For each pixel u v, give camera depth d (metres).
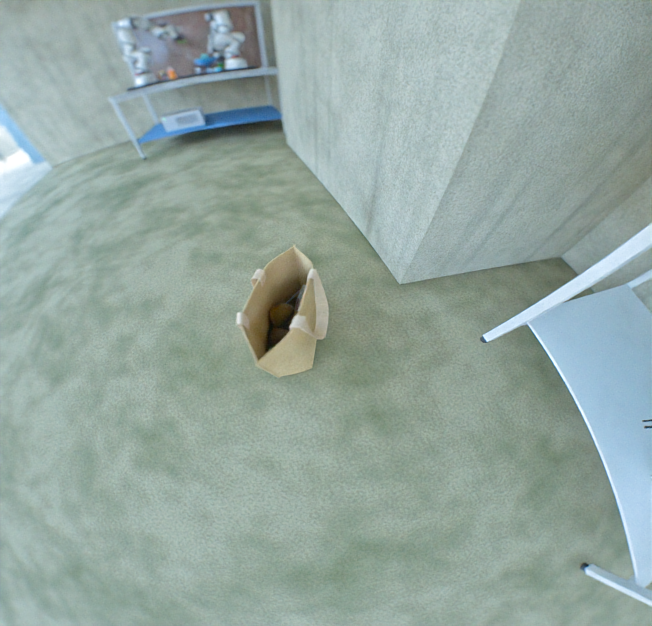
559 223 0.830
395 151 0.665
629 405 0.542
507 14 0.140
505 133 0.395
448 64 0.307
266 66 1.921
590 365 0.623
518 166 0.501
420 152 0.568
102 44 1.137
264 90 2.467
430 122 0.469
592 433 0.514
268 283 0.741
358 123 0.764
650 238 0.286
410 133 0.557
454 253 0.903
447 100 0.381
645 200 0.636
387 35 0.357
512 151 0.449
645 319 0.718
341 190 1.254
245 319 0.597
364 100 0.643
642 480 0.406
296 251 0.728
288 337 0.581
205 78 1.363
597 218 0.841
